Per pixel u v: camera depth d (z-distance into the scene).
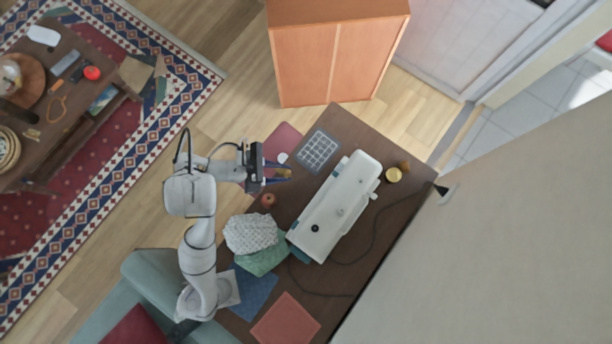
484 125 2.228
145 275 1.438
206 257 0.827
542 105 2.256
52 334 1.968
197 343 1.538
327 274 1.302
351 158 1.114
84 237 2.074
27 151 1.721
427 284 0.799
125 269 1.445
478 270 0.628
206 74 2.299
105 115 2.082
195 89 2.276
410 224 1.340
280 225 1.342
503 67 1.842
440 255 0.845
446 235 0.898
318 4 1.403
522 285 0.488
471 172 1.063
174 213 0.713
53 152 1.968
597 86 2.284
